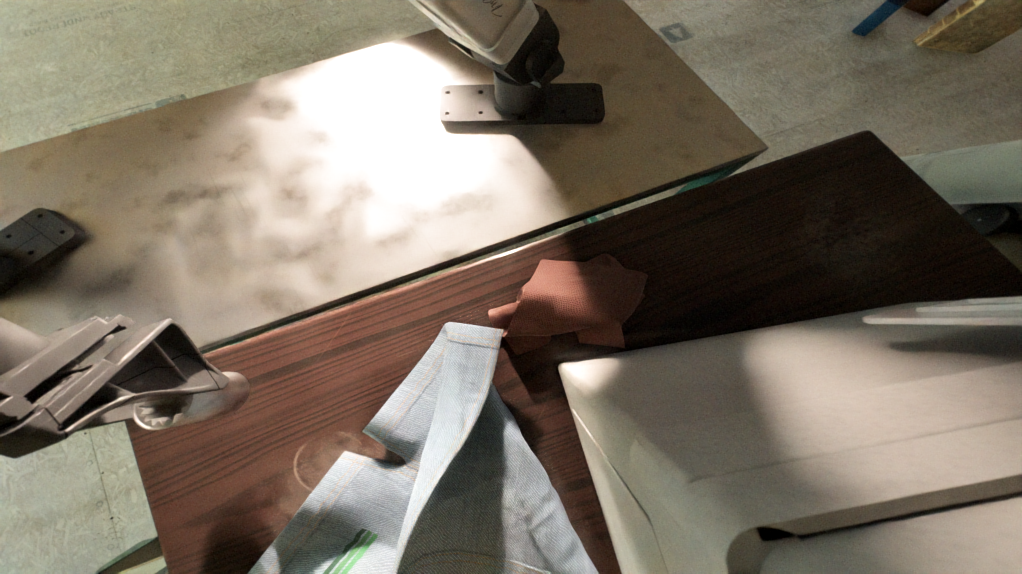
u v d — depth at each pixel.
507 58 0.290
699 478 0.075
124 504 0.996
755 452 0.082
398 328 0.334
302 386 0.319
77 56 1.446
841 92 1.385
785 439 0.086
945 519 0.055
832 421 0.092
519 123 0.427
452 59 0.458
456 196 0.403
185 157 0.418
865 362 0.158
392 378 0.321
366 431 0.296
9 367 0.160
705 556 0.062
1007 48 1.444
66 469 1.021
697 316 0.336
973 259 0.351
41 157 0.419
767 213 0.366
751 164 1.296
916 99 1.374
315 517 0.274
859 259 0.352
